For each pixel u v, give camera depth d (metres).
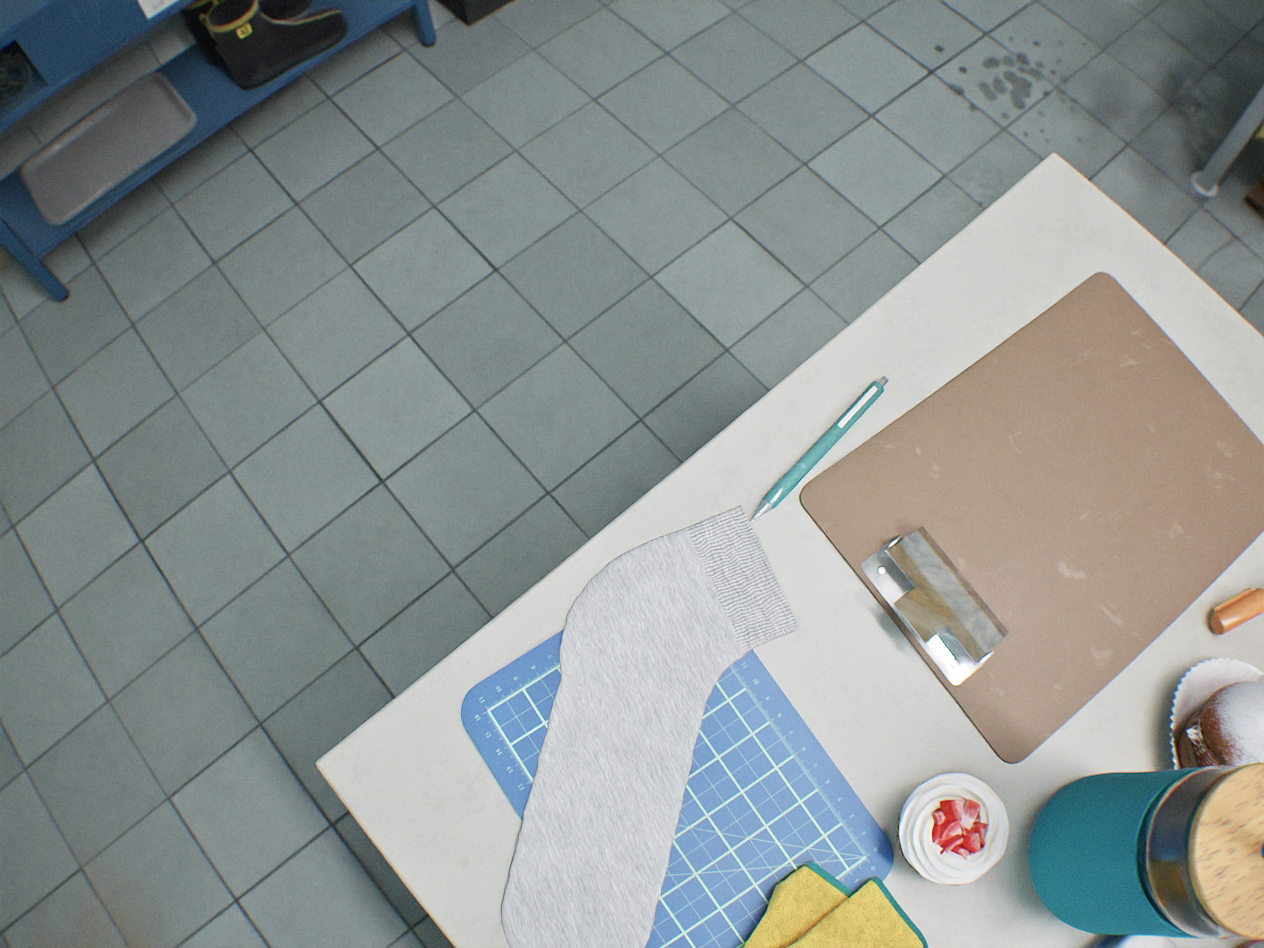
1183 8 2.025
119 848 1.389
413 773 0.579
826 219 1.794
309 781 1.431
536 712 0.589
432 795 0.573
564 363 1.693
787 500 0.640
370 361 1.707
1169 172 1.830
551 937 0.537
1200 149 1.855
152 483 1.630
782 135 1.875
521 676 0.598
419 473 1.623
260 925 1.345
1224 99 1.911
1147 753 0.565
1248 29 2.003
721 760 0.574
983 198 1.807
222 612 1.538
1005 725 0.574
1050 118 1.886
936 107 1.898
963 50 1.962
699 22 2.003
